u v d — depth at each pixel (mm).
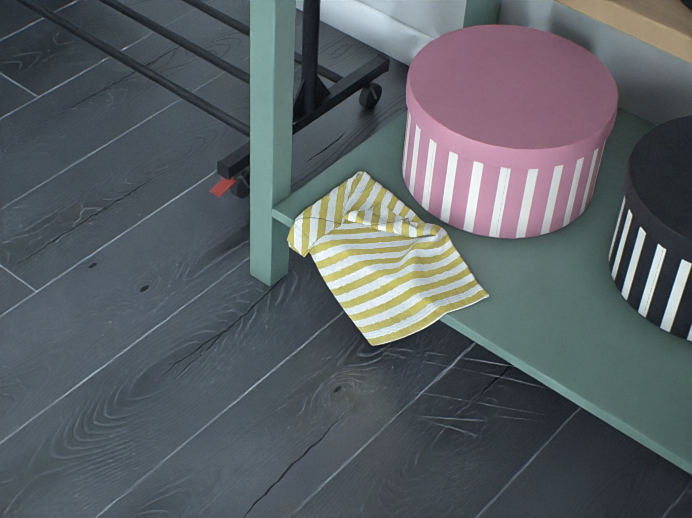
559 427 1902
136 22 2596
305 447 1853
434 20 2438
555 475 1839
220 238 2156
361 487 1808
